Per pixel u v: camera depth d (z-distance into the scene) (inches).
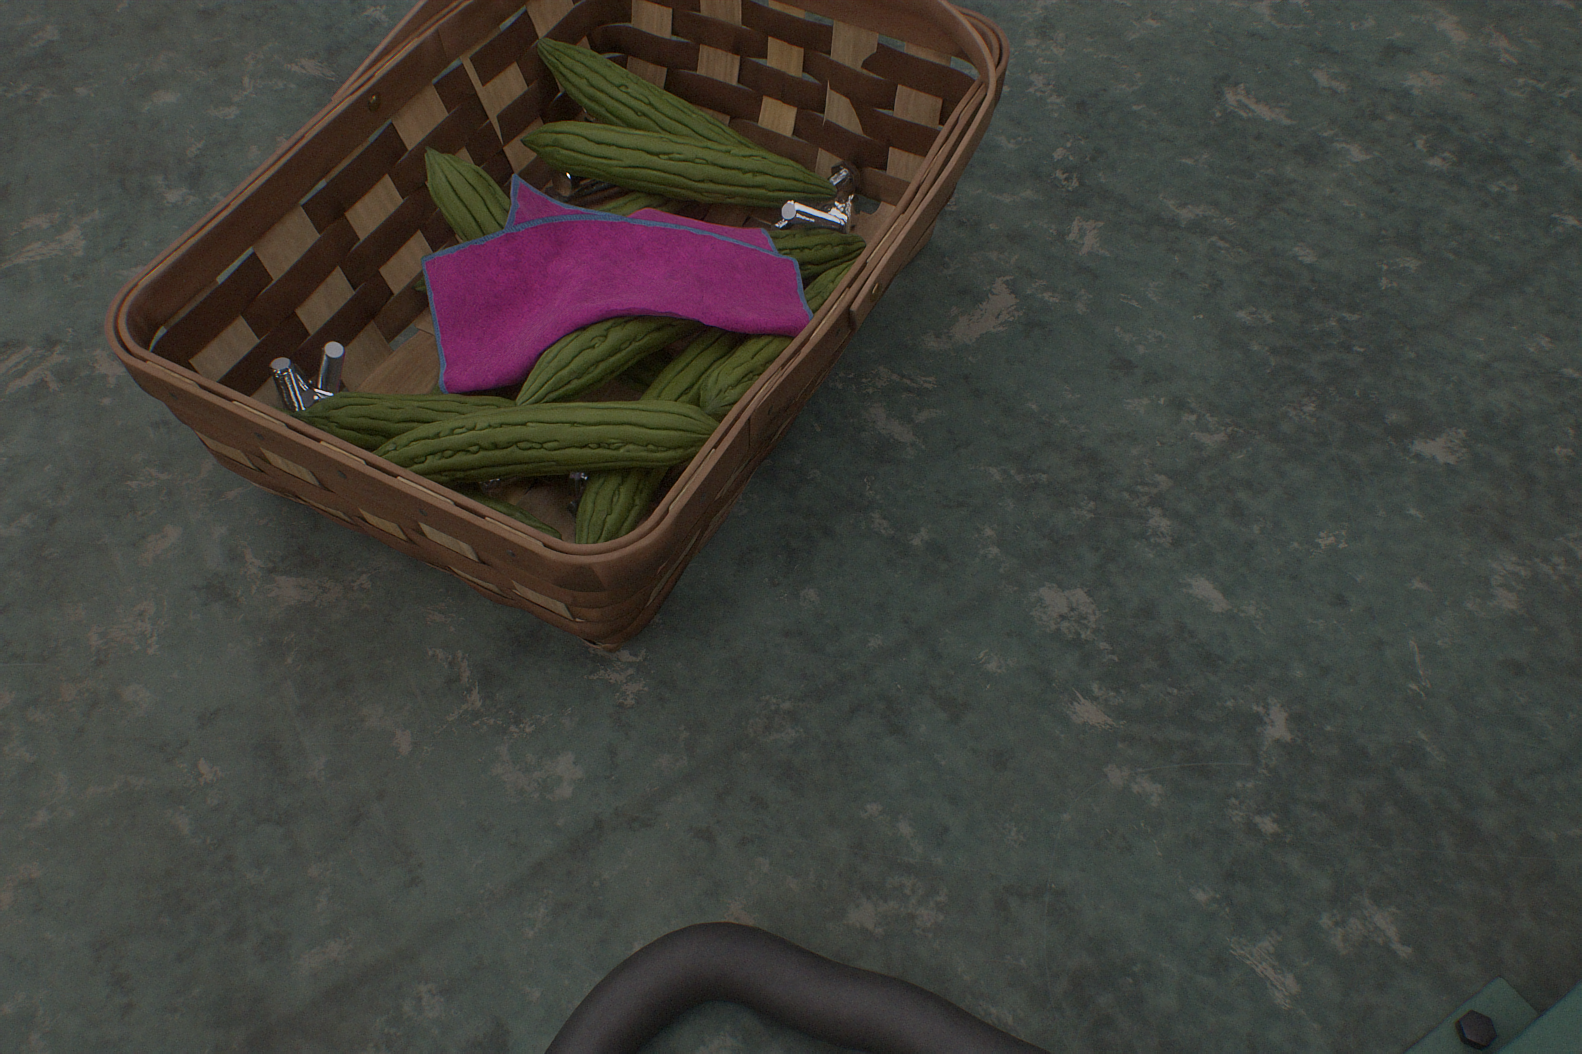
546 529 29.22
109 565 30.73
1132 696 28.27
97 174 38.24
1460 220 36.03
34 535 31.24
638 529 24.54
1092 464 31.75
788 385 26.94
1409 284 34.78
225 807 27.32
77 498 31.82
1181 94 39.26
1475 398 32.61
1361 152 37.64
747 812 26.96
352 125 31.85
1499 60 39.70
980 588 29.85
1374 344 33.66
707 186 34.50
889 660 28.86
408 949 25.60
